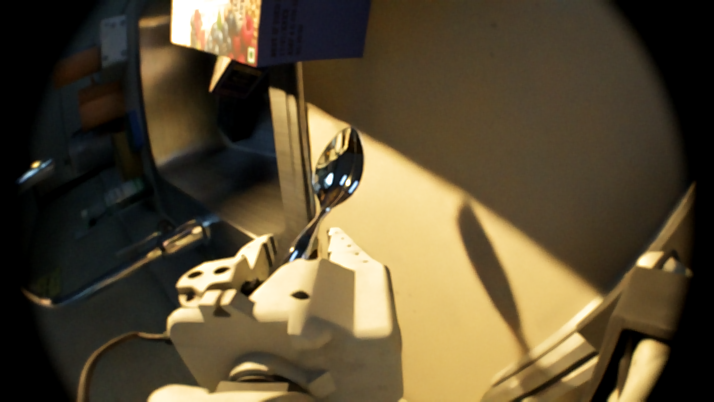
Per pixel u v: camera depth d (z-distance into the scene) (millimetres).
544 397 138
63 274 485
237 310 68
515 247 155
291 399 51
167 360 343
